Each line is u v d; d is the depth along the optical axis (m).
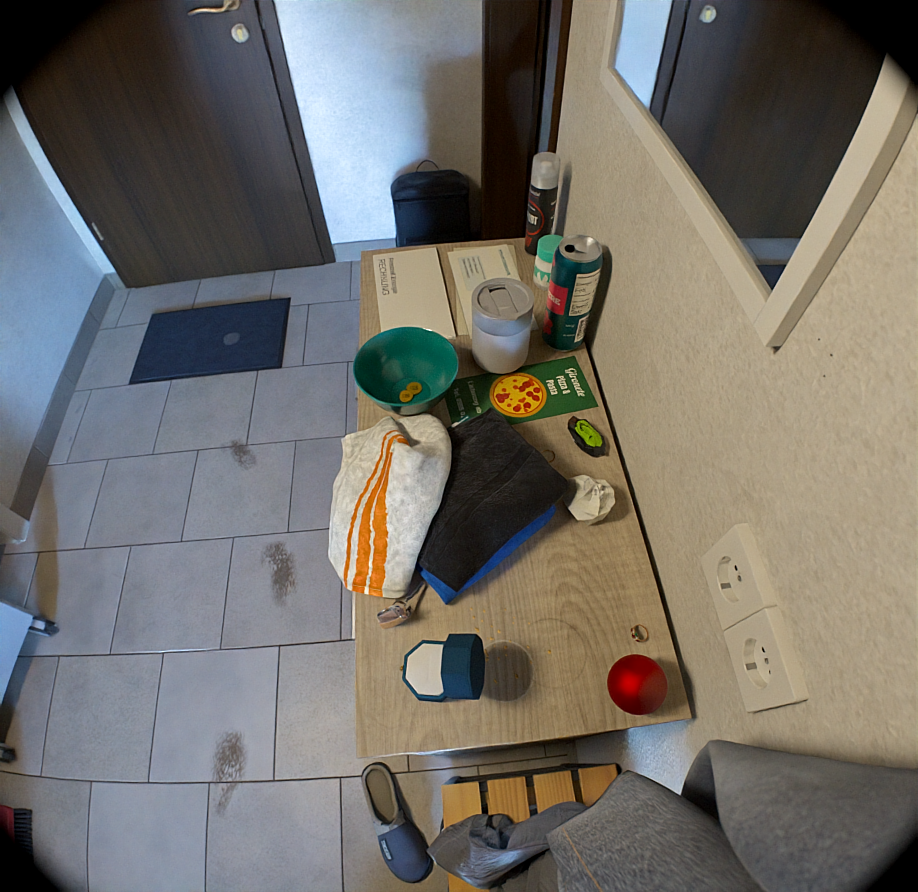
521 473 0.590
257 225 2.008
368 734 0.511
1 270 1.513
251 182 1.848
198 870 1.095
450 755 1.239
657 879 0.213
